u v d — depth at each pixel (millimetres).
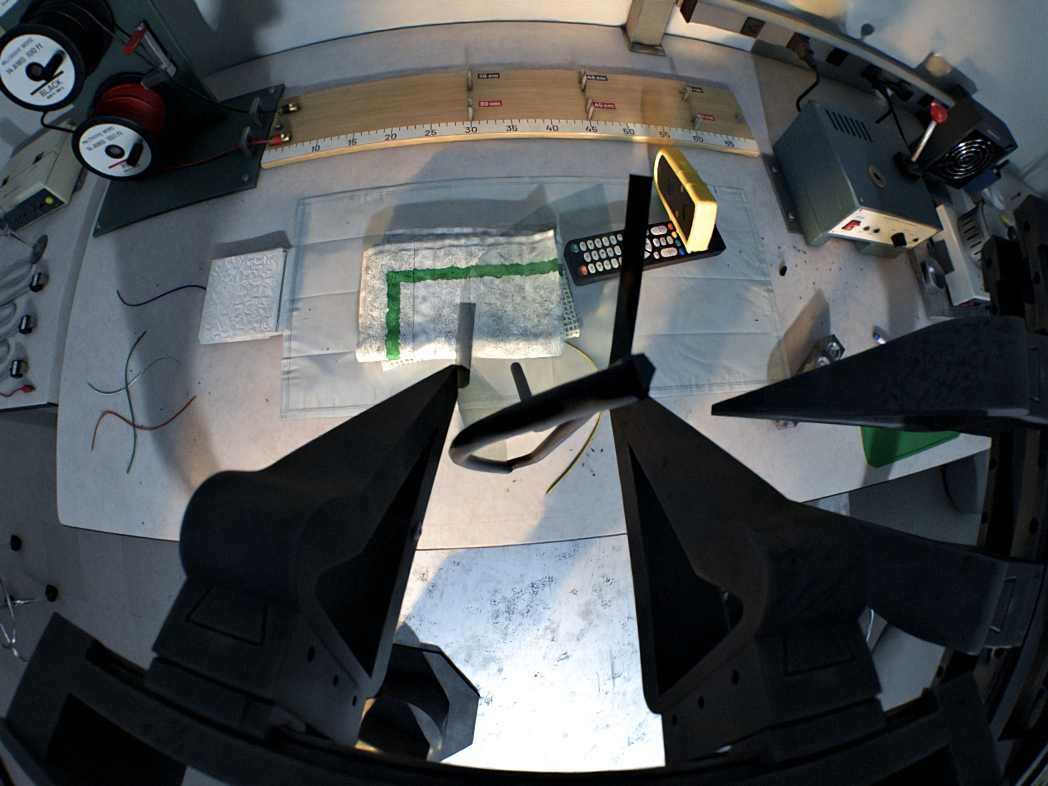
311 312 439
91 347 419
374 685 72
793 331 463
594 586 544
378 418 84
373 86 484
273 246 451
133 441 404
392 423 82
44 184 381
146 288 436
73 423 400
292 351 431
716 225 480
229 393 420
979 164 435
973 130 351
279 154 460
